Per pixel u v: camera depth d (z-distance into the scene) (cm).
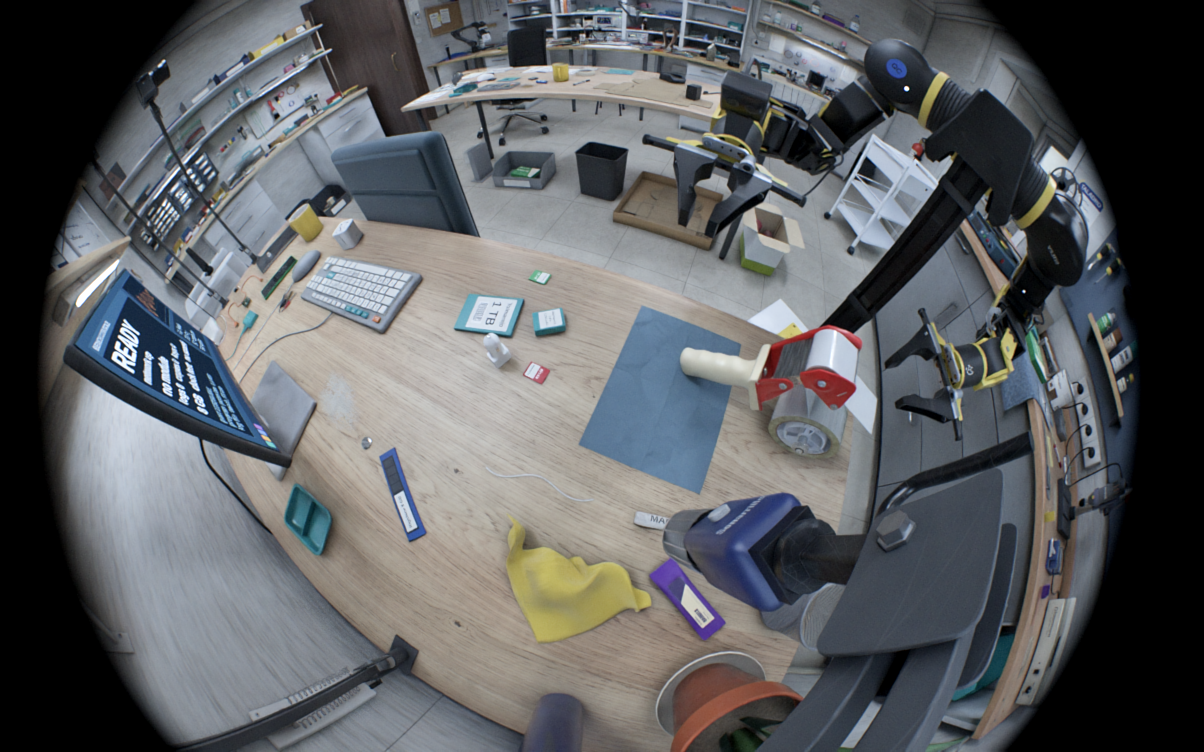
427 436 40.1
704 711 17.0
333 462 38.4
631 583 32.5
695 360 38.1
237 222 104.5
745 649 27.8
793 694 15.3
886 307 117.0
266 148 114.1
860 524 94.6
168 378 12.2
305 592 29.8
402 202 52.7
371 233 59.7
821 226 166.9
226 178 93.2
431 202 50.3
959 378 19.5
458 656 28.4
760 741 12.8
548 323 44.8
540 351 44.7
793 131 25.2
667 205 165.3
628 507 36.2
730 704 16.2
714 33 162.3
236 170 98.5
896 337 105.2
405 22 135.3
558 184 178.7
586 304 47.7
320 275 53.6
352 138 160.1
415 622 29.9
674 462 38.1
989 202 12.8
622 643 29.5
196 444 32.2
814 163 31.6
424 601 31.2
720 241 154.9
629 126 221.1
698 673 25.5
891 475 86.5
